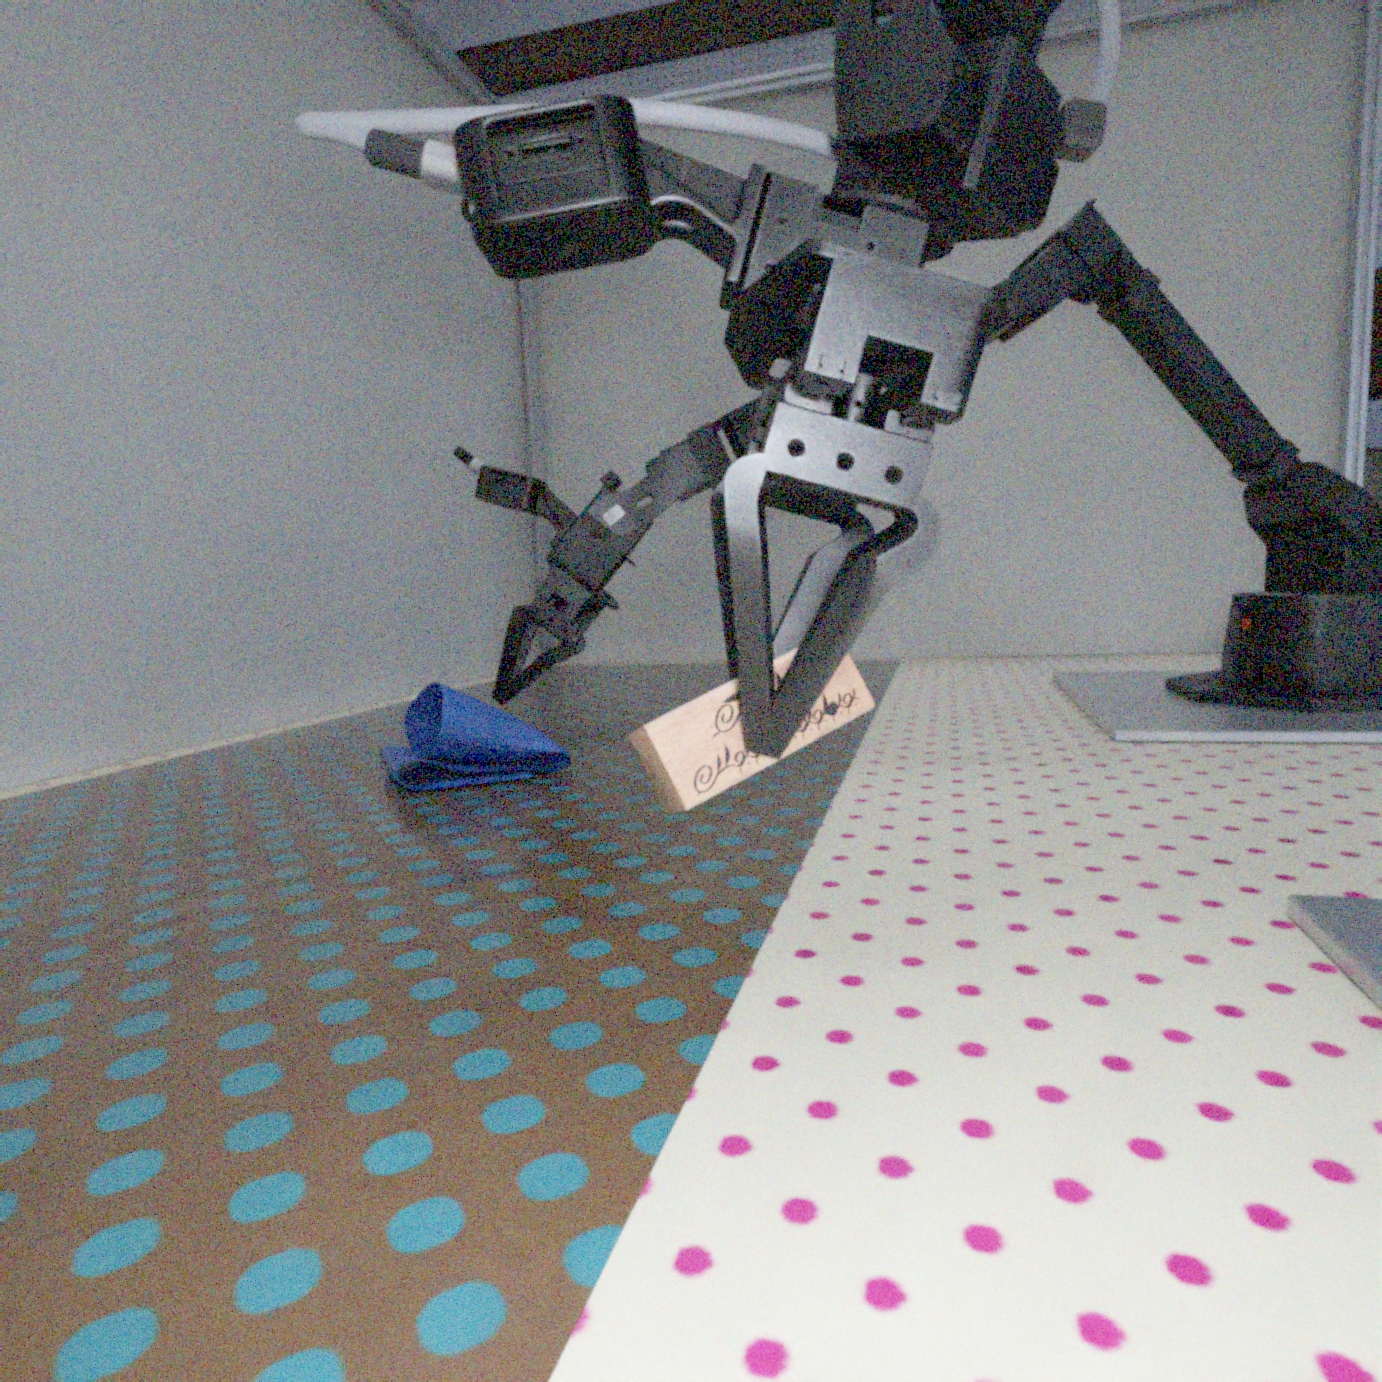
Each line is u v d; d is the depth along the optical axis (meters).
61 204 0.637
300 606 0.871
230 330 0.787
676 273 1.275
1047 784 0.494
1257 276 1.089
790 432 0.209
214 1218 0.173
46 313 0.626
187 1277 0.158
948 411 0.183
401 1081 0.219
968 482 1.209
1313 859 0.355
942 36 0.204
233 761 0.663
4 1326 0.149
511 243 0.237
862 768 0.555
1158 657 1.129
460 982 0.273
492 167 0.220
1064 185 1.131
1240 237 1.088
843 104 0.224
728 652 0.286
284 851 0.422
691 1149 0.190
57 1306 0.153
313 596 0.889
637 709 0.849
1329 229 1.063
